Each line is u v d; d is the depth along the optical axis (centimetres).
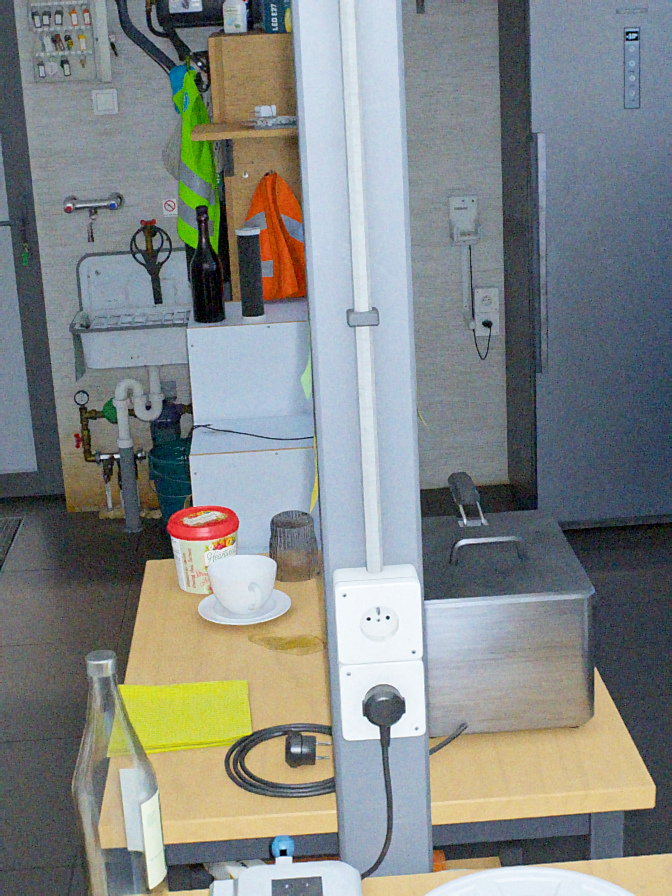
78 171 521.2
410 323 146.8
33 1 503.9
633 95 463.0
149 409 537.5
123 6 489.3
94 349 508.0
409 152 525.5
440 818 176.1
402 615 150.1
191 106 433.7
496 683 186.2
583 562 484.5
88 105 514.9
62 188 522.5
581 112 463.7
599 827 181.0
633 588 462.1
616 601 453.3
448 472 560.1
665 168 470.1
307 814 175.0
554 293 479.7
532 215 472.5
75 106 514.8
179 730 194.8
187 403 547.1
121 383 519.3
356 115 138.6
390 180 142.5
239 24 457.1
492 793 176.9
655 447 496.5
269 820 174.9
